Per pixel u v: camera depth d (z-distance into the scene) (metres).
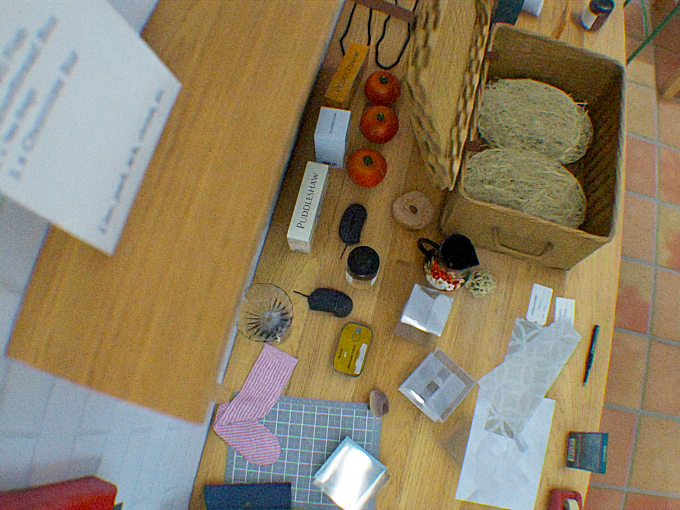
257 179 0.382
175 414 0.333
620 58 1.297
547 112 1.112
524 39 1.084
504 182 1.078
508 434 1.017
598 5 1.229
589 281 1.113
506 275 1.117
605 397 1.865
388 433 1.021
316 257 1.126
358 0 0.682
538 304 1.097
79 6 0.296
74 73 0.305
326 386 1.048
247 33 0.422
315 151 1.128
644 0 2.463
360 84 1.251
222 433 1.011
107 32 0.323
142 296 0.356
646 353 1.915
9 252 0.332
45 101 0.288
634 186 2.125
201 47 0.418
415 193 1.145
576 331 1.075
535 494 0.981
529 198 1.064
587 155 1.176
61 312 0.352
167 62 0.414
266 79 0.408
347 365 1.039
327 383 1.049
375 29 1.307
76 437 0.481
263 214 0.380
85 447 0.504
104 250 0.357
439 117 0.882
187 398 0.336
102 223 0.352
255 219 0.373
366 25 1.311
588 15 1.274
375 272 1.016
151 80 0.374
